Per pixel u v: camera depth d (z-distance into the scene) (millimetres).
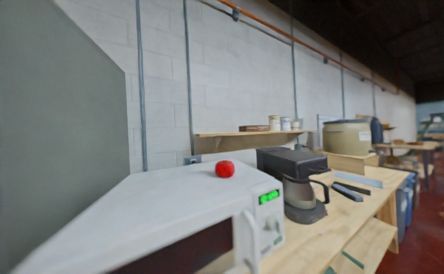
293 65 1160
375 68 2495
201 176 377
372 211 443
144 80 605
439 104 4521
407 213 1059
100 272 145
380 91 2623
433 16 2038
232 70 851
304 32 1293
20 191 192
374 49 2499
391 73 3165
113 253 151
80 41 321
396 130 3256
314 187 634
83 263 139
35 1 225
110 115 435
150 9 625
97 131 367
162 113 638
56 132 250
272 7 1066
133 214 207
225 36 832
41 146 223
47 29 243
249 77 921
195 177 370
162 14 651
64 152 264
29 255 199
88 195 322
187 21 696
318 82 1401
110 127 432
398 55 3083
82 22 507
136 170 579
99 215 207
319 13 1457
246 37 918
